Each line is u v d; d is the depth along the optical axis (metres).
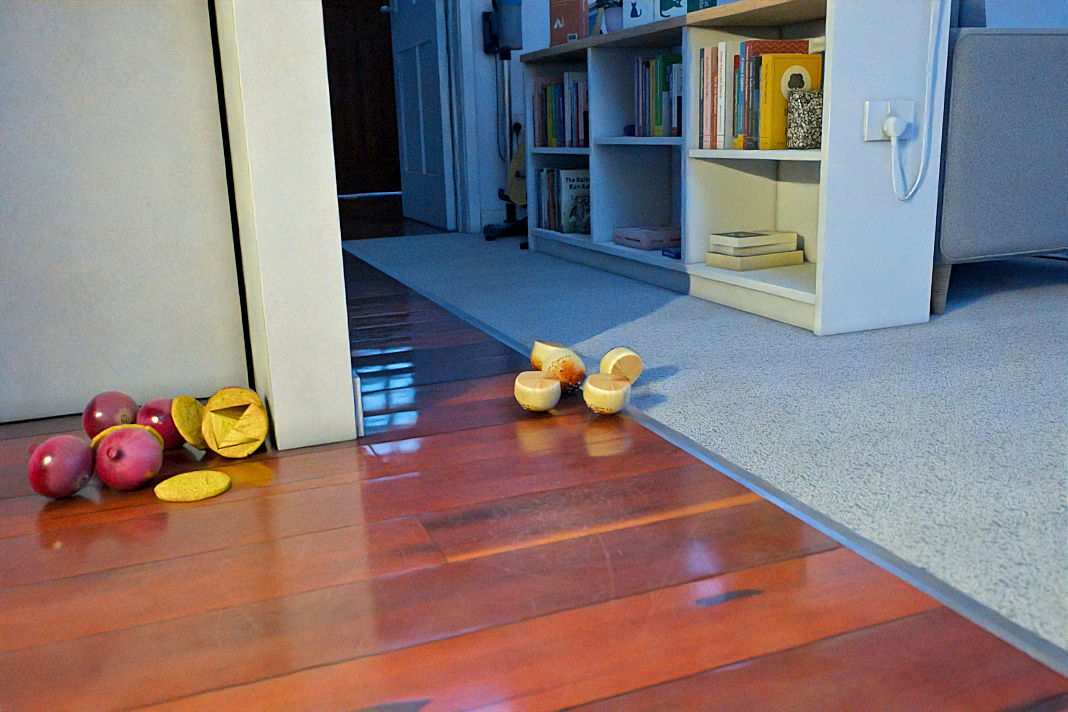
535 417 1.401
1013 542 0.940
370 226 4.421
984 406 1.380
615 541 0.973
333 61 6.415
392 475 1.182
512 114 3.922
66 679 0.755
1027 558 0.905
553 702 0.703
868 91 1.781
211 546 0.993
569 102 2.929
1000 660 0.738
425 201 4.386
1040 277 2.444
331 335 1.282
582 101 2.839
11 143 1.383
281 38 1.179
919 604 0.826
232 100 1.338
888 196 1.850
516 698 0.710
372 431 1.361
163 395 1.537
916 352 1.710
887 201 1.852
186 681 0.747
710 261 2.273
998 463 1.153
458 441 1.304
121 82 1.419
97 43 1.397
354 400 1.320
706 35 2.220
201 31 1.445
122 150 1.439
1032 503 1.032
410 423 1.392
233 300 1.546
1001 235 1.977
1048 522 0.983
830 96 1.753
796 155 1.879
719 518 1.020
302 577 0.916
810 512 1.021
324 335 1.279
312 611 0.850
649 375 1.615
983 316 1.996
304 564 0.944
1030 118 1.940
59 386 1.477
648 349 1.803
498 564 0.930
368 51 6.486
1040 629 0.780
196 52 1.448
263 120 1.192
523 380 1.404
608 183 2.804
